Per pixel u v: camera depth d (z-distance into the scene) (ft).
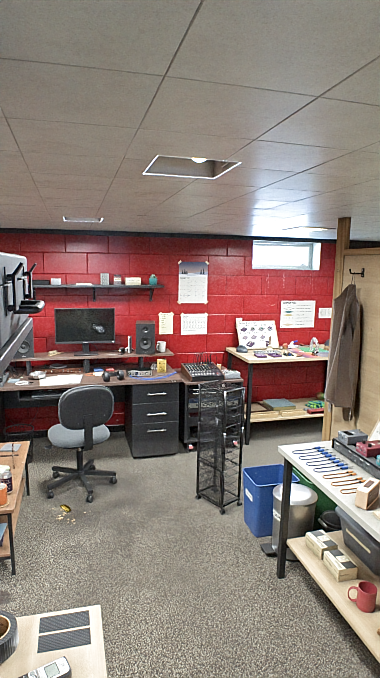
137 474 11.679
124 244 13.677
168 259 14.112
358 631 5.658
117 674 5.824
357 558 7.155
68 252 13.296
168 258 14.106
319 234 13.434
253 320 15.241
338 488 6.009
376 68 2.248
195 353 13.779
